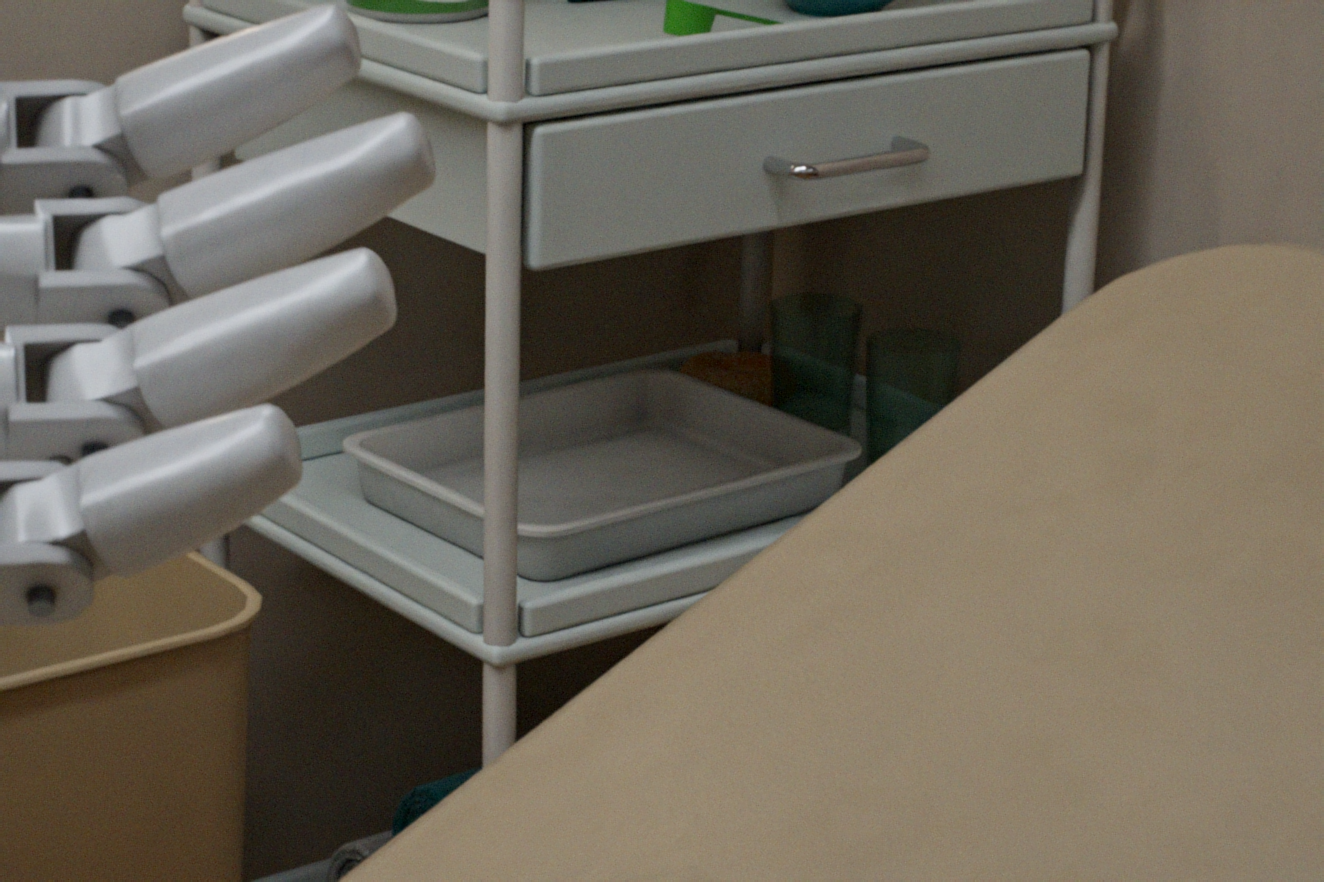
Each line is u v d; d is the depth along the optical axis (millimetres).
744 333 2261
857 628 826
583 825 793
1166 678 770
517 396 1711
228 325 339
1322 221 1902
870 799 768
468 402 2120
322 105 1835
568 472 2032
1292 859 704
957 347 2197
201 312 341
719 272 2314
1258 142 1933
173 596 1843
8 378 340
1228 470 833
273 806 2189
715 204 1758
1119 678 776
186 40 1970
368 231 2103
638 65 1697
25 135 374
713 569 1840
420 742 2258
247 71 361
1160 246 2019
